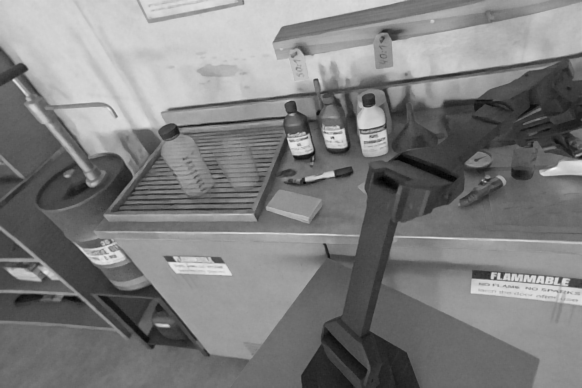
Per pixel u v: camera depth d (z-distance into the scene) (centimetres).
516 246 74.6
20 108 144.3
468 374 68.3
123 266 138.8
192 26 116.3
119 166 132.5
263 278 110.5
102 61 133.6
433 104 110.4
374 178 51.3
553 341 96.0
